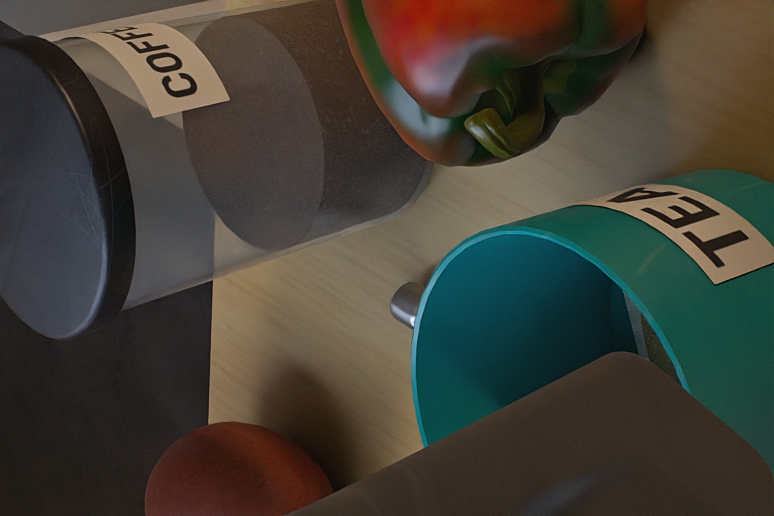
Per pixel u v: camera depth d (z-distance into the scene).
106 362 0.954
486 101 0.471
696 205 0.439
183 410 0.904
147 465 0.948
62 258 0.499
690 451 0.084
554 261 0.488
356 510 0.053
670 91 0.481
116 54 0.501
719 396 0.403
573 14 0.438
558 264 0.490
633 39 0.465
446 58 0.438
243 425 0.643
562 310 0.501
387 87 0.467
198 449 0.631
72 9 1.116
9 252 0.524
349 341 0.621
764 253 0.430
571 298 0.502
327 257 0.619
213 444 0.631
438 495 0.059
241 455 0.623
